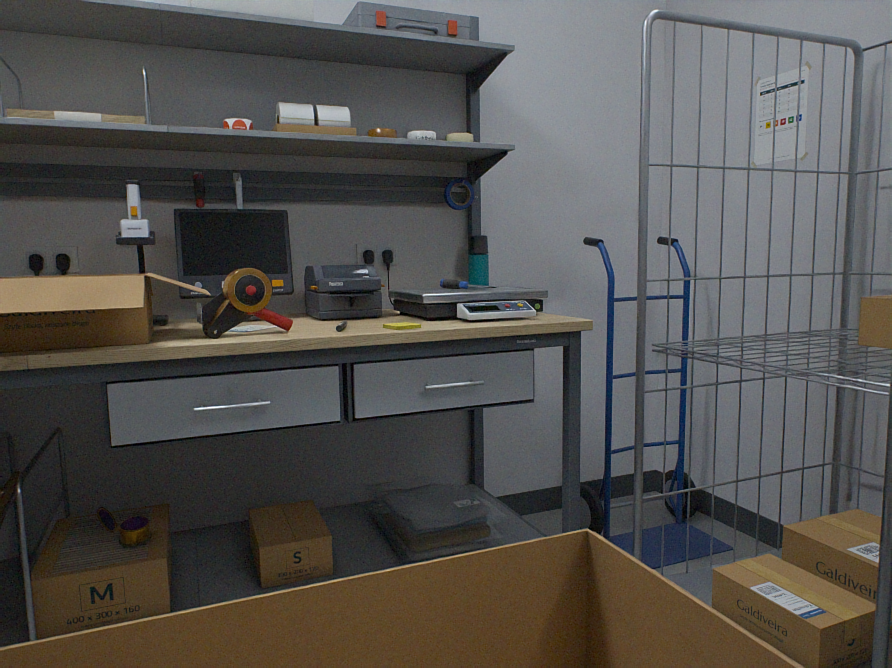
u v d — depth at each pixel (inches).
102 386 57.43
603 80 105.57
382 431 97.55
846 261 78.59
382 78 91.98
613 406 113.16
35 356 53.55
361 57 86.76
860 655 57.26
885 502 44.79
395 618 19.18
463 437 102.78
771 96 90.66
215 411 60.51
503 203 101.13
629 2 105.87
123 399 57.46
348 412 66.20
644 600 18.93
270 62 86.16
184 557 78.61
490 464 105.13
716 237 101.52
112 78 79.51
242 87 85.18
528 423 107.02
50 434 73.08
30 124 65.91
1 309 50.59
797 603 58.69
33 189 76.51
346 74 90.04
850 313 81.94
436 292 77.13
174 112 82.47
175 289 84.69
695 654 17.10
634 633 19.47
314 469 94.21
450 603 19.83
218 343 58.89
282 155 87.97
